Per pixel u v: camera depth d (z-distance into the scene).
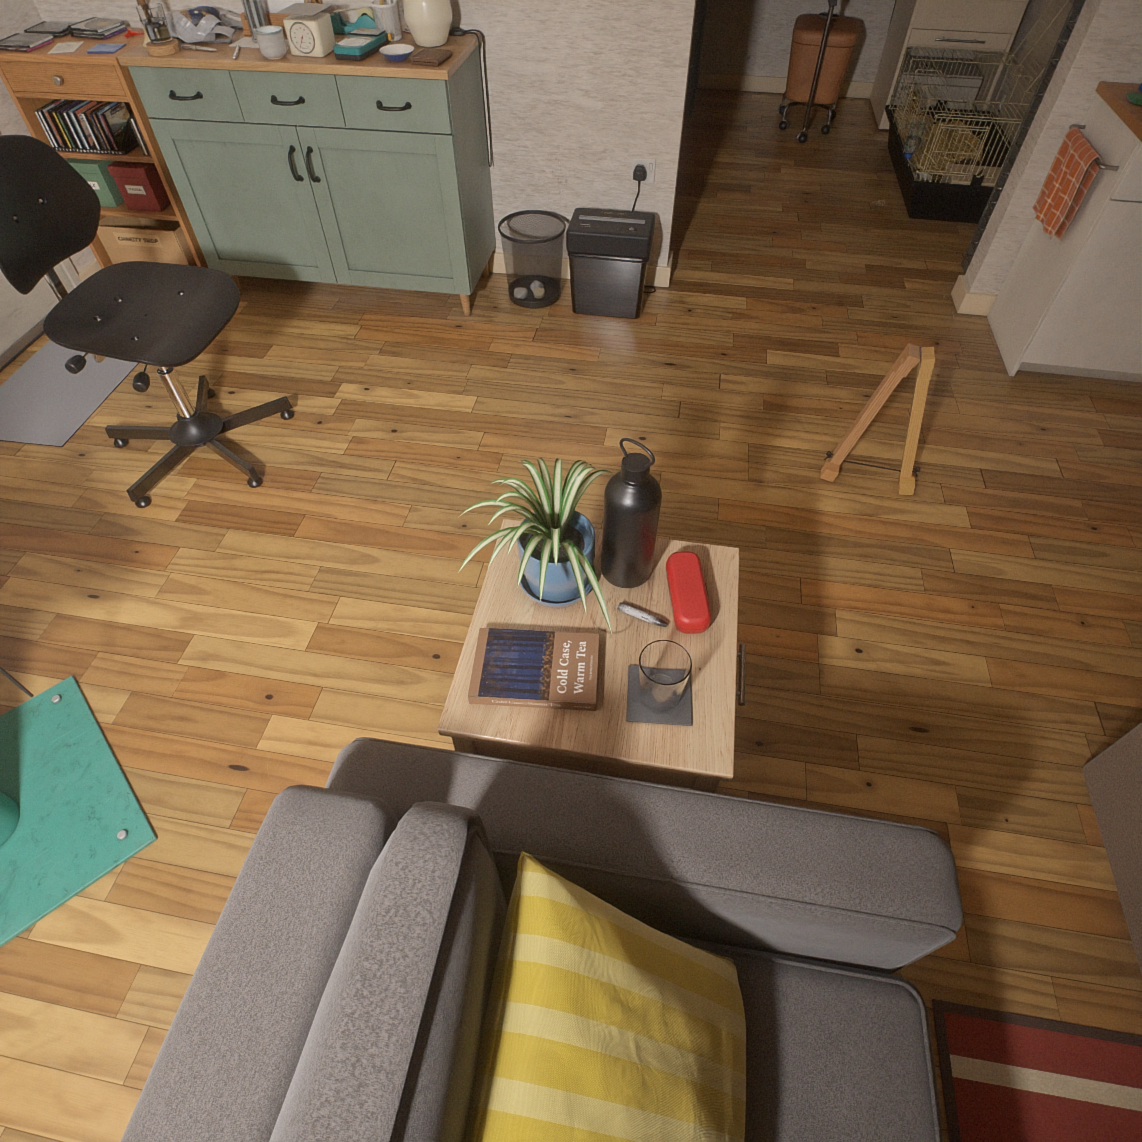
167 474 2.246
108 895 1.445
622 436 2.354
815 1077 0.897
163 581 1.969
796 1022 0.936
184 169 2.505
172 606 1.914
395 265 2.660
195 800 1.572
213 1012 0.683
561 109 2.522
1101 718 1.692
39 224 1.803
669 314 2.827
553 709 1.103
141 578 1.976
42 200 1.800
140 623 1.879
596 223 2.590
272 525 2.103
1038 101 2.542
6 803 1.506
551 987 0.677
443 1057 0.589
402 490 2.195
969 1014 1.304
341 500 2.169
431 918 0.624
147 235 2.815
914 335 2.730
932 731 1.673
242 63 2.193
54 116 2.505
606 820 0.942
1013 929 1.399
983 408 2.445
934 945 0.893
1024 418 2.410
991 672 1.775
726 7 4.192
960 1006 1.312
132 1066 1.260
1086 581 1.958
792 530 2.084
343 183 2.452
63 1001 1.324
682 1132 0.687
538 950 0.695
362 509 2.144
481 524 2.103
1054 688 1.745
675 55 2.340
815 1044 0.919
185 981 1.346
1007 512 2.128
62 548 2.049
